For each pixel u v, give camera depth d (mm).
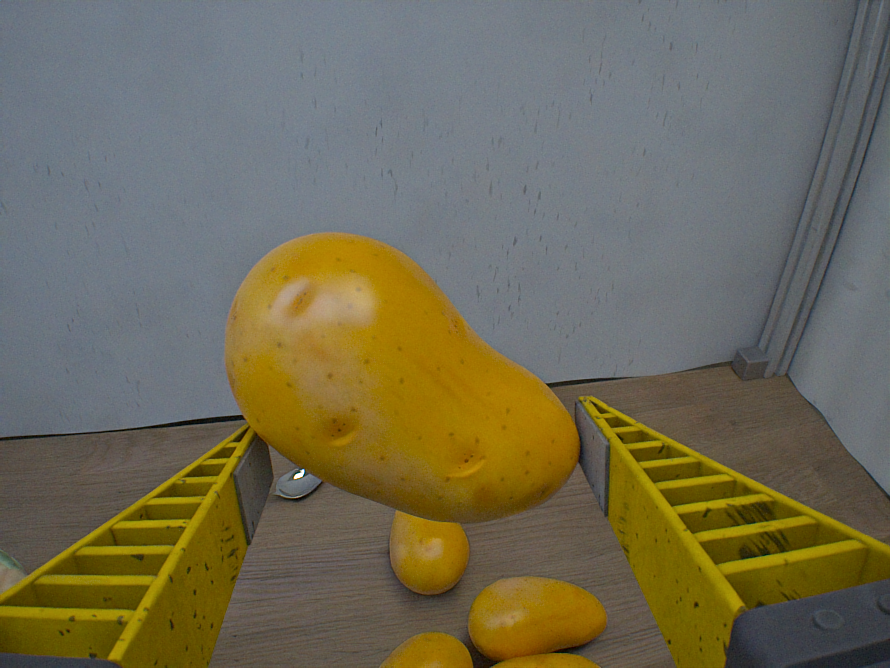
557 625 424
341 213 536
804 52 527
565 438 167
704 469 136
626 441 158
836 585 100
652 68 516
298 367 144
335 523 543
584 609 434
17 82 417
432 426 150
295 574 500
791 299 656
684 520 118
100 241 506
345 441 149
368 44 460
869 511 556
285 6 434
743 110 547
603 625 439
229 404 635
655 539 122
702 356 721
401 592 491
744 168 584
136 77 441
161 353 583
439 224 560
